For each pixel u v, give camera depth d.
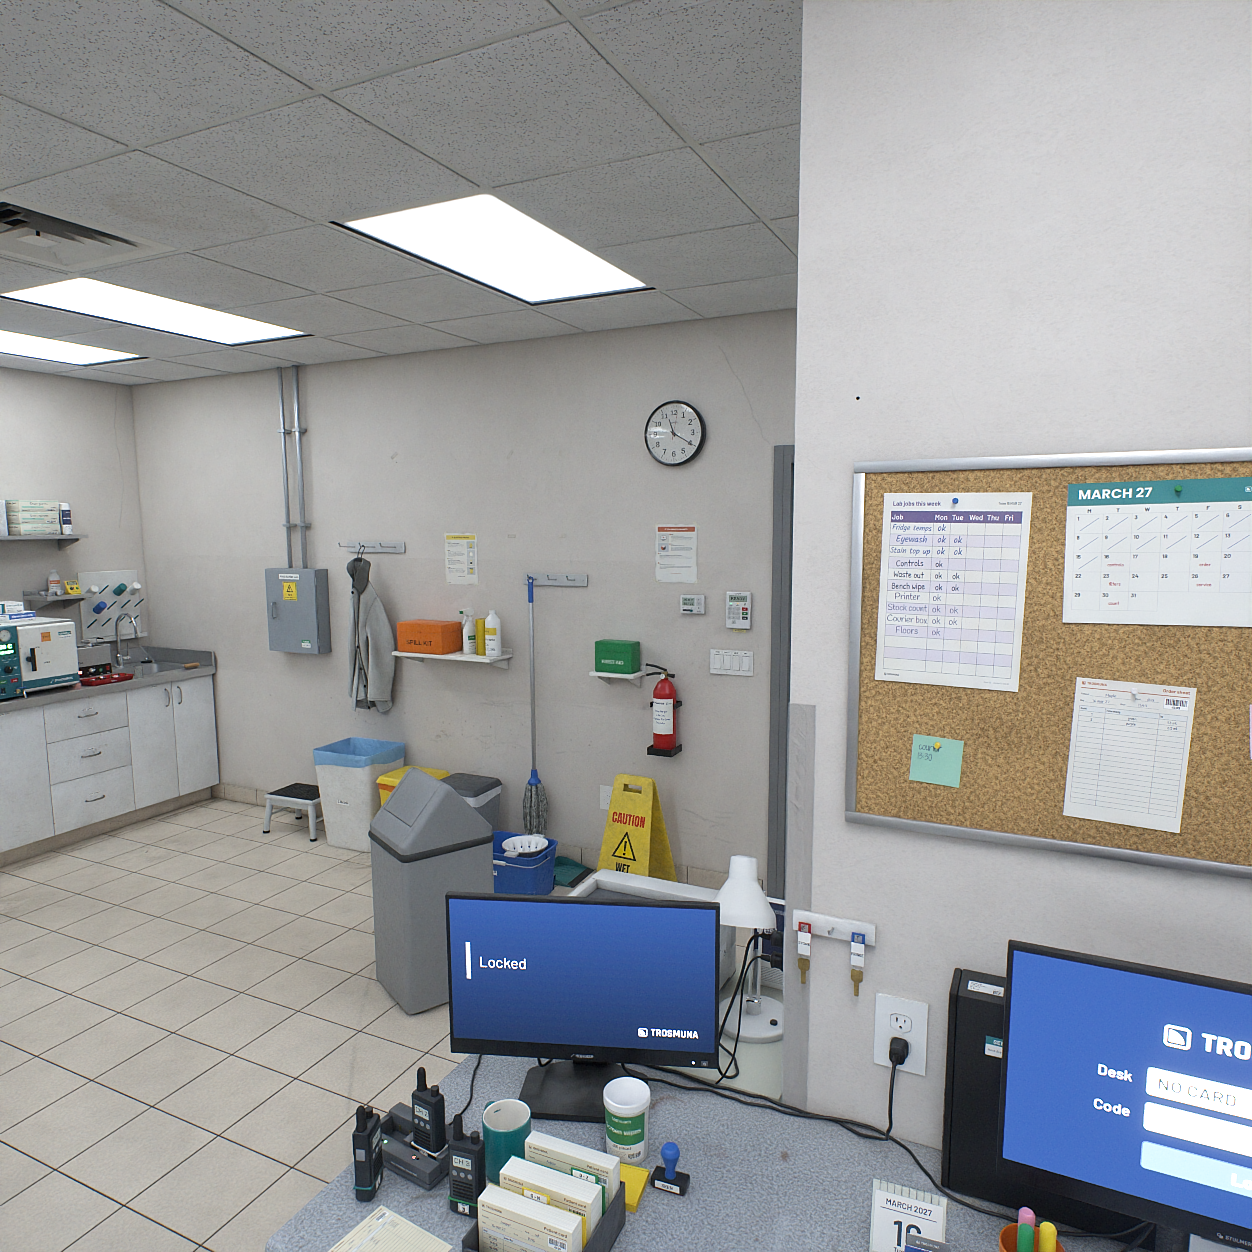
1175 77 1.157
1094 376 1.238
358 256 3.016
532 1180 1.256
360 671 4.952
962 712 1.358
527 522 4.534
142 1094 2.802
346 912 4.108
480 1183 1.319
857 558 1.397
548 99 1.909
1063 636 1.283
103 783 5.081
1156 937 1.286
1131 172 1.191
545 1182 1.252
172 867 4.664
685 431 4.061
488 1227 1.221
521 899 1.549
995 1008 1.309
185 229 2.728
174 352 4.657
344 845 4.912
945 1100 1.360
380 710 5.015
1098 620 1.259
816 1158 1.448
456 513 4.726
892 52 1.304
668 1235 1.293
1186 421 1.196
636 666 4.274
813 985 1.533
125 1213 2.317
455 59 1.743
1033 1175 1.193
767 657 4.045
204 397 5.472
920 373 1.339
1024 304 1.266
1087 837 1.301
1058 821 1.316
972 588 1.330
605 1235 1.245
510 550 4.600
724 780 4.213
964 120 1.273
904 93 1.303
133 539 5.830
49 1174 2.459
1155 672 1.237
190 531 5.672
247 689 5.609
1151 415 1.213
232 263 3.086
